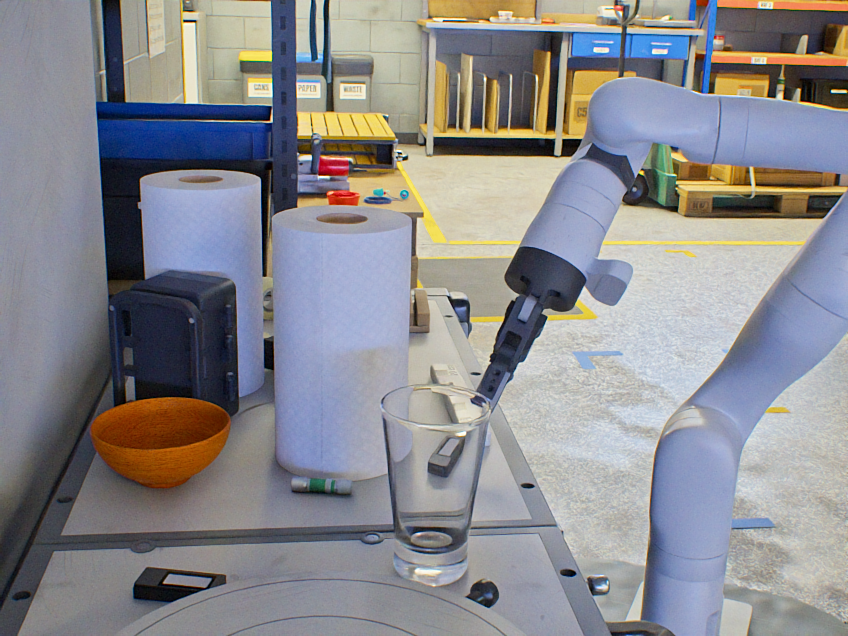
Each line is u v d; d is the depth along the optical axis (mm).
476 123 7786
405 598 709
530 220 5291
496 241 4815
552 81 7767
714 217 5518
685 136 1028
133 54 3017
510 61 7683
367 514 892
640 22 7230
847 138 1006
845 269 1078
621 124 1020
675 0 7709
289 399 942
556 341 3450
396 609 696
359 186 3553
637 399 2974
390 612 693
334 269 889
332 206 990
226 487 931
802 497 2417
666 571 1212
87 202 1269
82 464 965
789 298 1100
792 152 1024
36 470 1013
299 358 922
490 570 812
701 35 7810
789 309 1099
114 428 956
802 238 5093
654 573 1228
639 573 1506
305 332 912
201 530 856
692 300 3975
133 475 893
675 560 1202
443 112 7156
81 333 1228
